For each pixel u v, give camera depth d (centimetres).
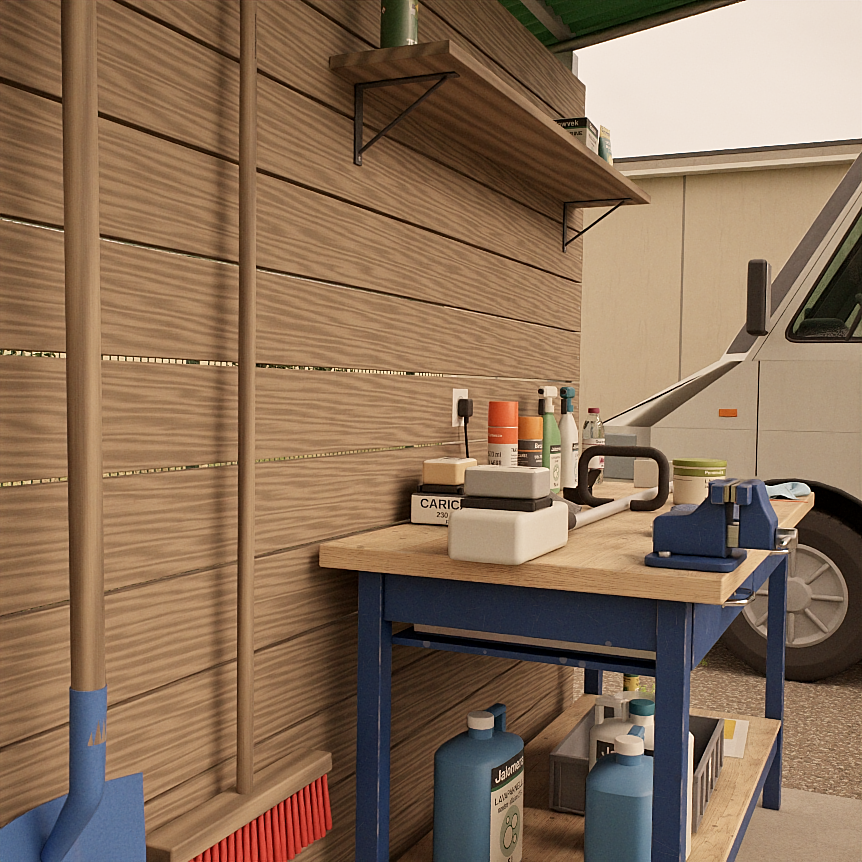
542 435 249.4
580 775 212.2
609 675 412.4
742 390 408.2
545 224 277.8
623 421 432.6
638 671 159.6
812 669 402.6
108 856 124.1
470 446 235.1
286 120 162.9
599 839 166.7
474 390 236.3
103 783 113.8
